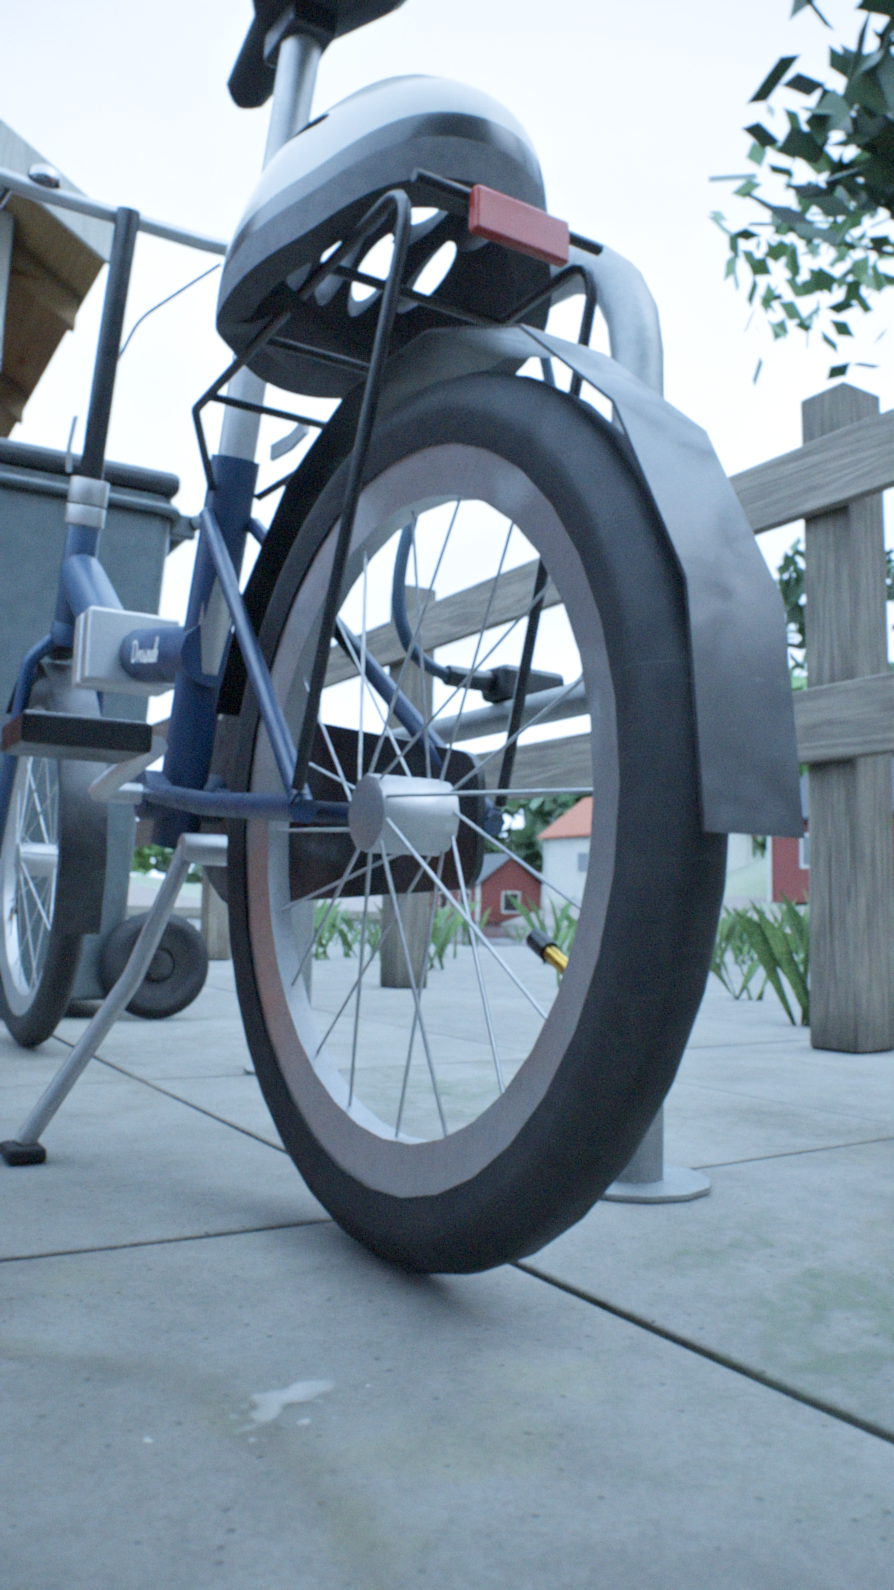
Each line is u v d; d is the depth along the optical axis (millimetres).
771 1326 517
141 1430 400
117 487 1868
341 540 581
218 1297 545
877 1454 391
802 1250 638
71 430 1357
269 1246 632
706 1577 315
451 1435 405
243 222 661
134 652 1047
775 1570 318
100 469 1377
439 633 2595
